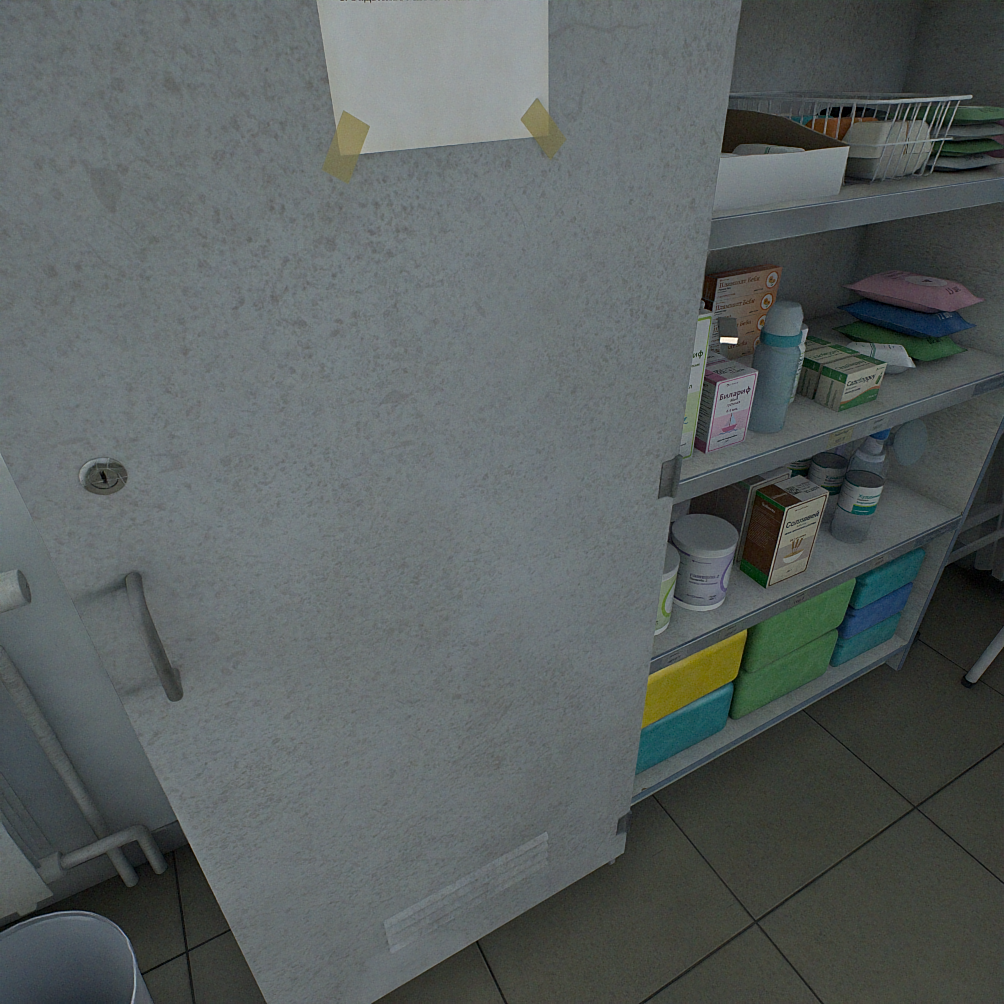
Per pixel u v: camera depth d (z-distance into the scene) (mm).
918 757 1319
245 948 740
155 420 435
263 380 457
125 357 410
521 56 438
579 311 556
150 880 1144
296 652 581
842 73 1085
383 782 721
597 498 673
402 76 410
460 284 493
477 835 863
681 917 1080
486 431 568
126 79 349
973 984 995
